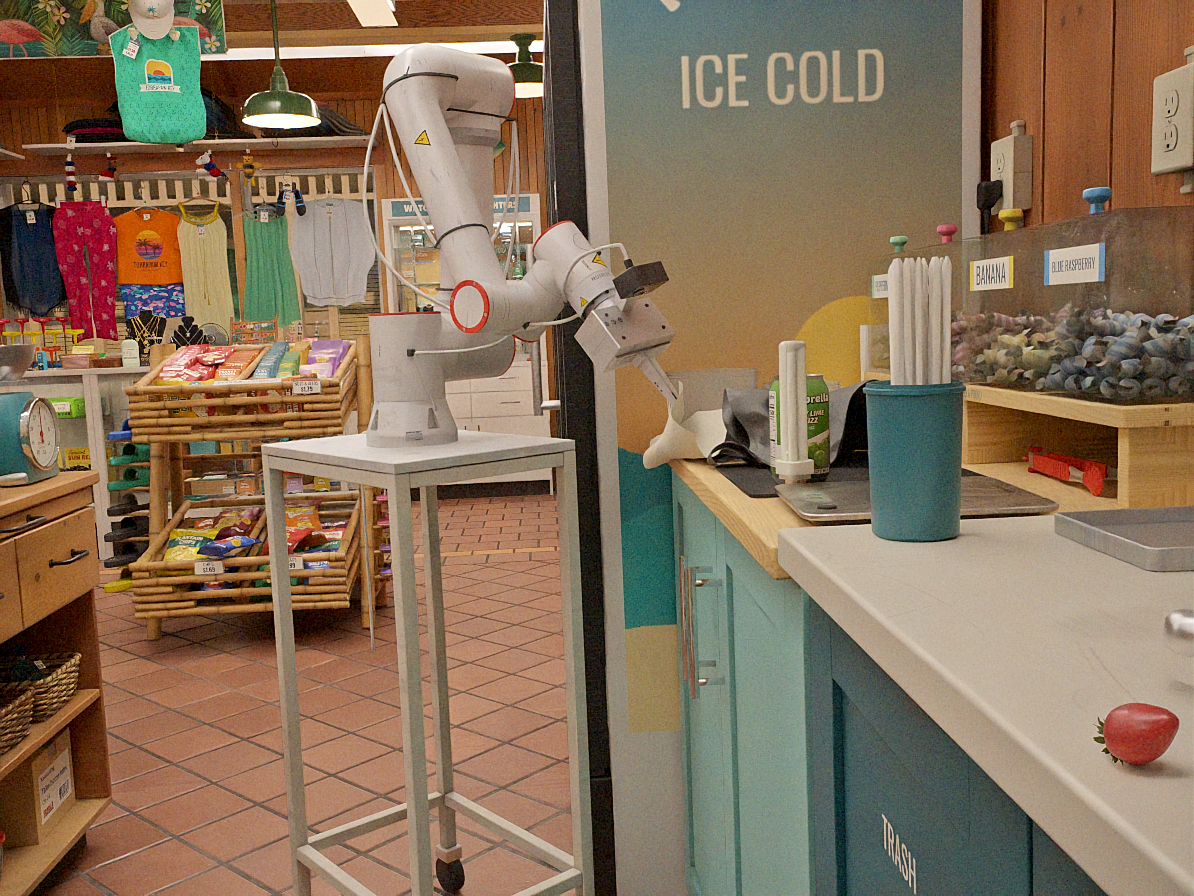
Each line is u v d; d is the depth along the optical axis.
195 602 3.864
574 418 1.902
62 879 2.310
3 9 4.815
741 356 1.899
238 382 3.883
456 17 5.186
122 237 7.023
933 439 0.829
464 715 3.153
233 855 2.375
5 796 2.233
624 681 1.954
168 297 7.086
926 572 0.747
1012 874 0.536
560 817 2.481
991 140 1.914
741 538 1.092
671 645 1.951
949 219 1.890
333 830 2.016
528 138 7.133
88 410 5.542
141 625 4.312
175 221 7.019
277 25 5.152
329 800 2.626
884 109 1.865
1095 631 0.601
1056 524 0.851
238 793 2.696
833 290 1.894
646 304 1.679
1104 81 1.537
